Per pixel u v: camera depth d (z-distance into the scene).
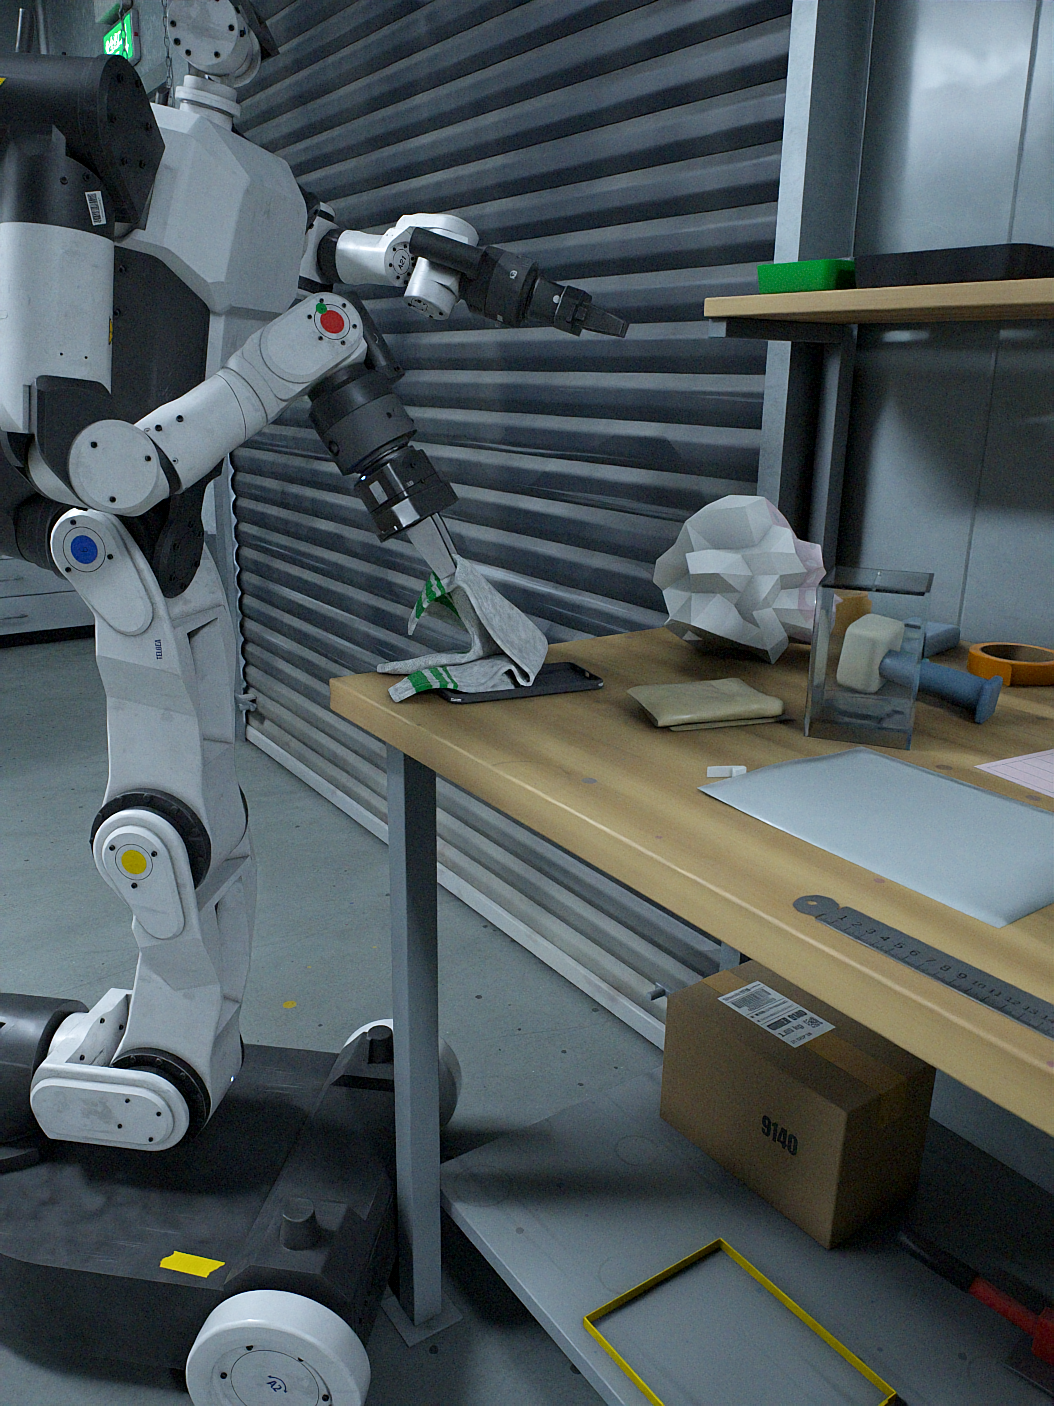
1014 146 1.216
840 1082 1.231
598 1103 1.484
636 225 1.684
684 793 0.838
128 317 1.015
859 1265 1.215
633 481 1.770
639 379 1.729
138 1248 1.261
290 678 3.146
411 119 2.150
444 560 1.091
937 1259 1.159
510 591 2.119
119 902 2.440
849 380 1.417
